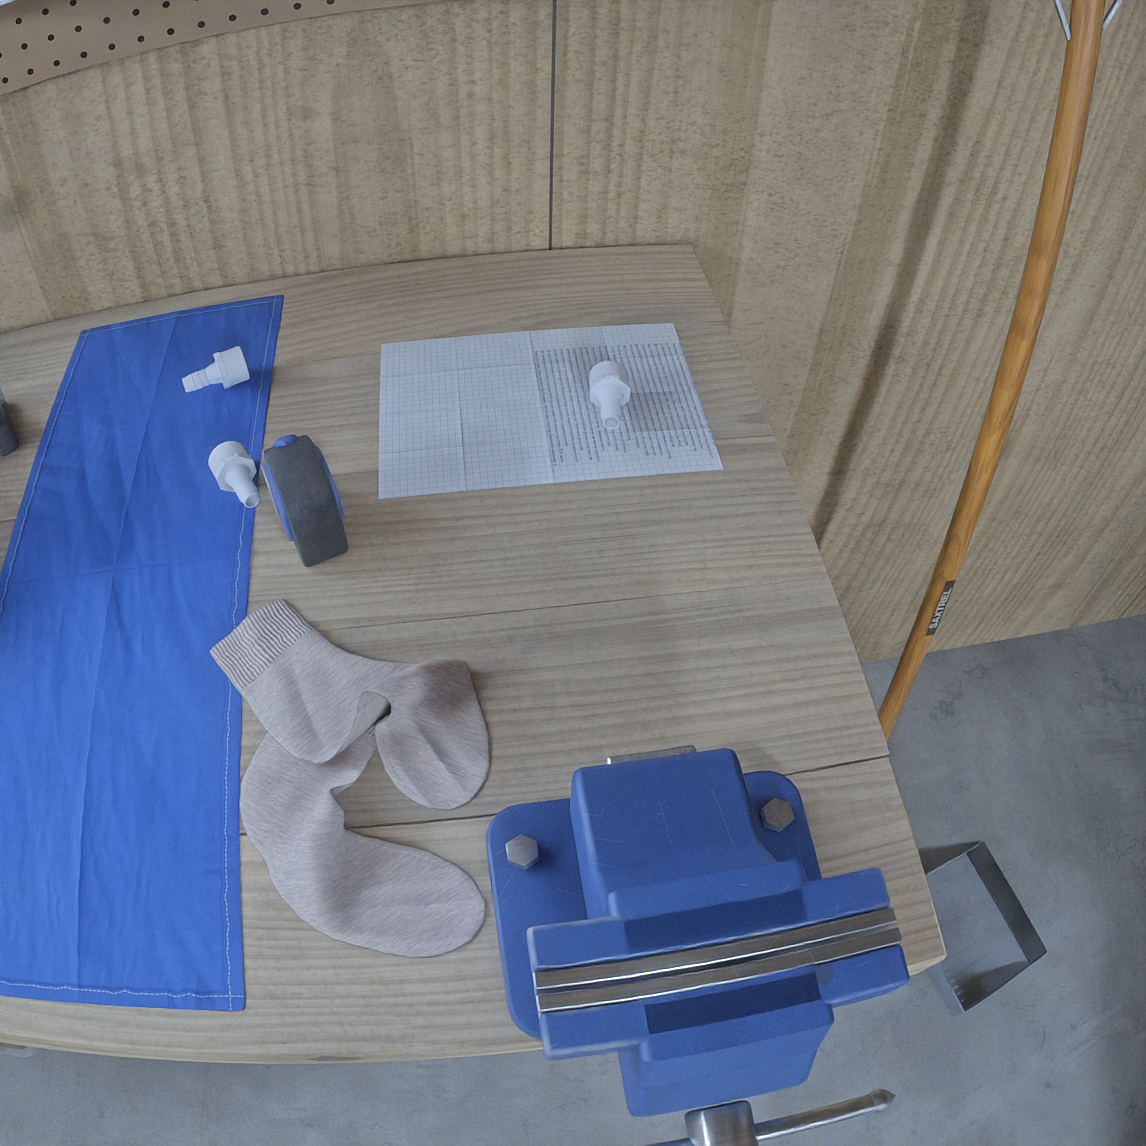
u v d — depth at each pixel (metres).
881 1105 0.329
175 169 0.648
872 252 0.837
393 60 0.611
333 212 0.721
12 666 0.506
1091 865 1.326
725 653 0.535
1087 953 1.227
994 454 0.756
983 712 1.516
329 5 0.539
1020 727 1.497
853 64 0.657
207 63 0.574
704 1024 0.292
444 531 0.584
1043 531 1.316
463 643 0.534
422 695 0.500
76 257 0.691
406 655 0.527
